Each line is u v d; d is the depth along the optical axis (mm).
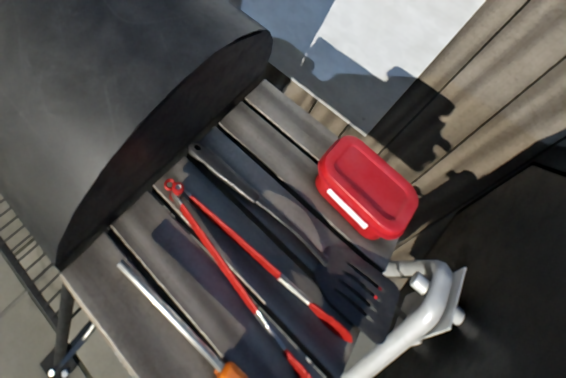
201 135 638
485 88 793
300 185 601
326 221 574
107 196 453
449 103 854
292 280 506
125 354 419
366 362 633
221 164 579
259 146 633
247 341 451
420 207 1022
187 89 456
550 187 614
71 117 418
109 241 491
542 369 416
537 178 662
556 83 710
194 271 489
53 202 415
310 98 1110
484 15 738
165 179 562
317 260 530
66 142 413
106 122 409
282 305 484
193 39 464
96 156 399
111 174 422
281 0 1023
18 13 475
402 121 949
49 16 469
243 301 478
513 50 732
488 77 780
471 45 776
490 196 766
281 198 580
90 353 1018
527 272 534
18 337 1009
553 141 753
